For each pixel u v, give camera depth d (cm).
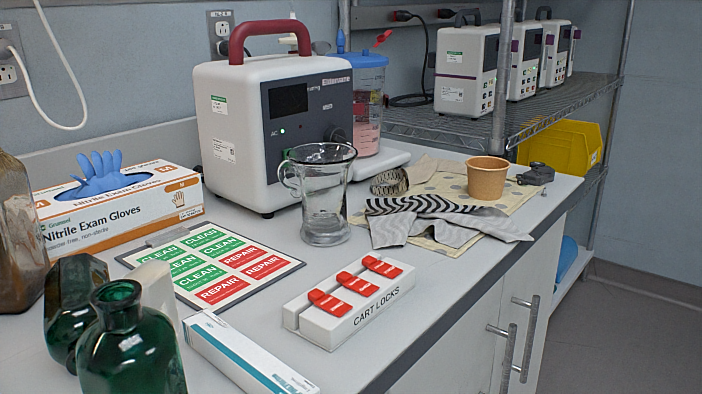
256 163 71.8
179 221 75.5
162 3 91.6
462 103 121.8
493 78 123.0
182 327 51.5
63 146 79.8
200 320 48.1
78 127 71.3
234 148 74.0
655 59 188.1
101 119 87.7
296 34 80.9
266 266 62.1
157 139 92.1
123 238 69.1
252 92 68.1
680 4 177.7
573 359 177.2
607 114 205.1
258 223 75.2
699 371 169.0
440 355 61.3
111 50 86.3
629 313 202.2
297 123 74.2
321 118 77.6
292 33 86.2
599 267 225.4
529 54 138.0
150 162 81.6
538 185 87.8
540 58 148.9
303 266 63.0
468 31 115.6
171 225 74.6
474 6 177.7
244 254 65.1
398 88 158.6
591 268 227.9
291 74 71.7
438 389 63.5
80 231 64.2
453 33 117.8
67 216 62.5
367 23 133.2
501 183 81.1
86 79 84.1
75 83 68.7
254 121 69.6
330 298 50.7
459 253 65.4
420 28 160.7
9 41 70.5
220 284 58.3
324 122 78.3
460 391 70.4
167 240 68.3
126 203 68.3
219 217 77.4
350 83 80.4
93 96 85.7
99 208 65.5
